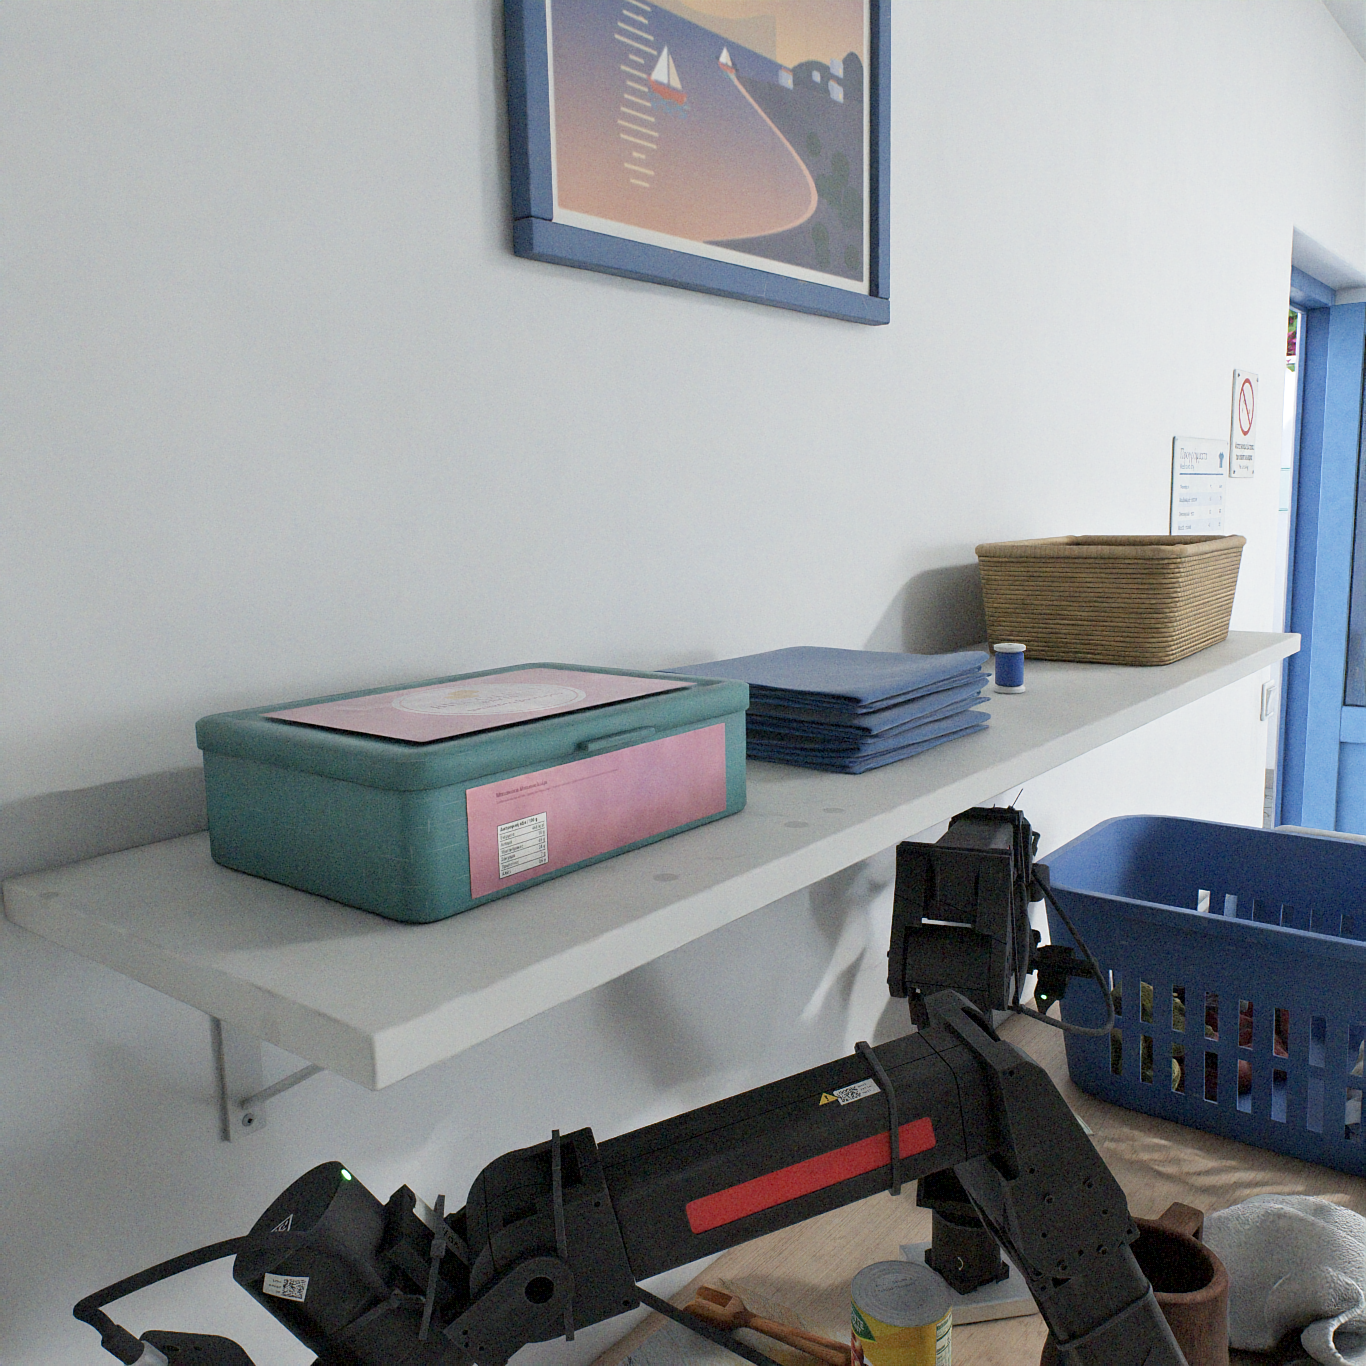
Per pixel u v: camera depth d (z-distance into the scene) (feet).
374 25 2.408
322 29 2.318
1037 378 5.072
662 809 2.084
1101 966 4.419
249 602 2.288
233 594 2.261
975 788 2.556
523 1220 1.724
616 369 3.038
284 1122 2.437
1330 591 10.969
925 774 2.559
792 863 2.014
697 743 2.147
